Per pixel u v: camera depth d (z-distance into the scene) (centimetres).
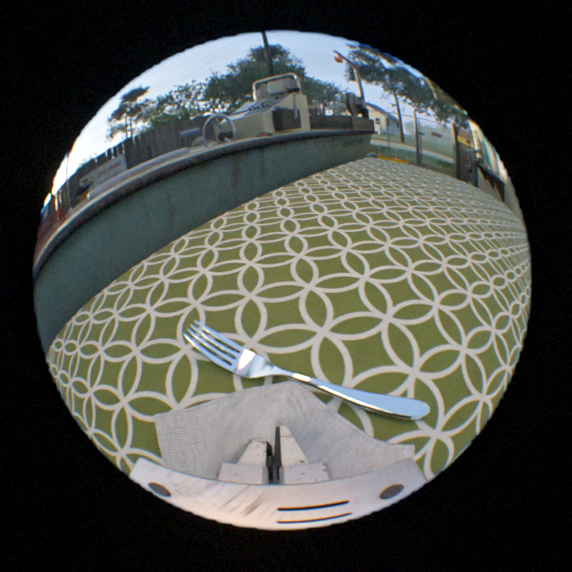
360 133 151.8
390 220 35.9
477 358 13.7
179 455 11.1
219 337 18.9
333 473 9.7
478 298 19.2
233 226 39.6
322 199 45.9
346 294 23.2
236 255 31.6
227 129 131.7
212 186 78.0
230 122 110.6
